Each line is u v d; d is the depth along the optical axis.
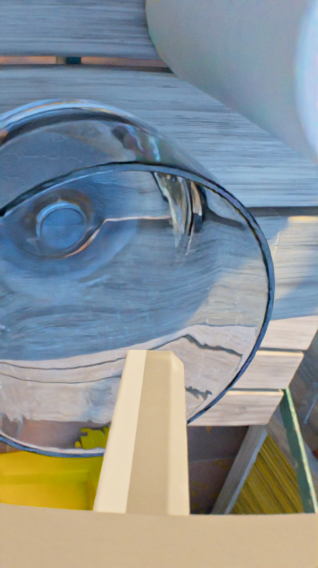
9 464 1.218
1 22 0.188
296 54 0.120
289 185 0.259
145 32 0.206
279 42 0.125
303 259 0.283
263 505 1.249
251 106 0.153
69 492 1.206
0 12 0.186
